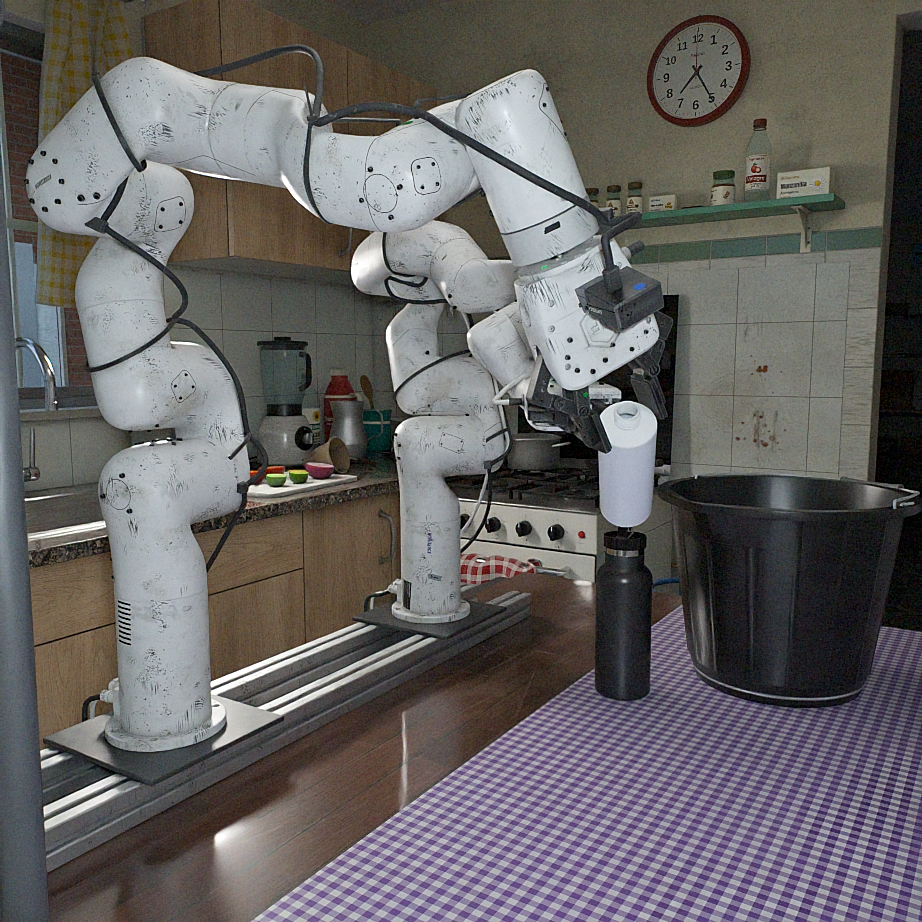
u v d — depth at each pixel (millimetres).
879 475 5253
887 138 2144
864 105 2164
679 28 2352
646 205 2493
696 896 721
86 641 1559
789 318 2305
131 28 2210
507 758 967
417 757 972
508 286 1199
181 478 884
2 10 322
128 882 744
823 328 2261
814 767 947
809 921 690
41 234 2054
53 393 1803
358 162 655
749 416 2388
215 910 706
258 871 758
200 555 918
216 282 2480
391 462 2624
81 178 767
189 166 803
